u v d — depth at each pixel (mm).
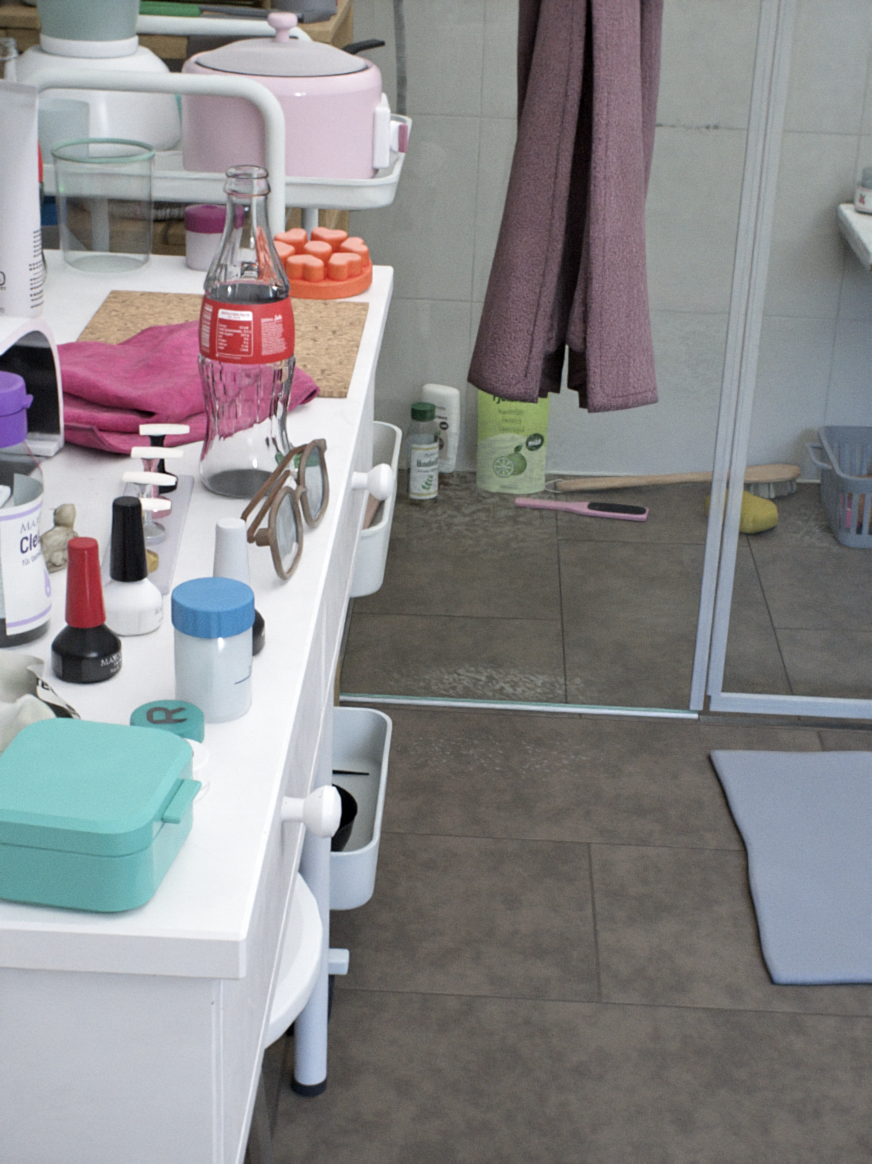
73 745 724
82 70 1510
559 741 2419
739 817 2247
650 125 2147
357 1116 1757
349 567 1355
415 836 2200
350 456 1133
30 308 1258
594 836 2216
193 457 1117
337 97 1545
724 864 2173
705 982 1967
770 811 2265
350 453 1137
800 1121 1776
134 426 1137
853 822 2256
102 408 1162
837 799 2304
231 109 1540
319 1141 1724
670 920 2066
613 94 2008
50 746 722
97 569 843
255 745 809
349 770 2063
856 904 2097
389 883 2109
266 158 1532
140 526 888
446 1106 1775
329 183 1545
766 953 2000
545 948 2009
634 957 2001
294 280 1424
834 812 2276
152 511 1012
